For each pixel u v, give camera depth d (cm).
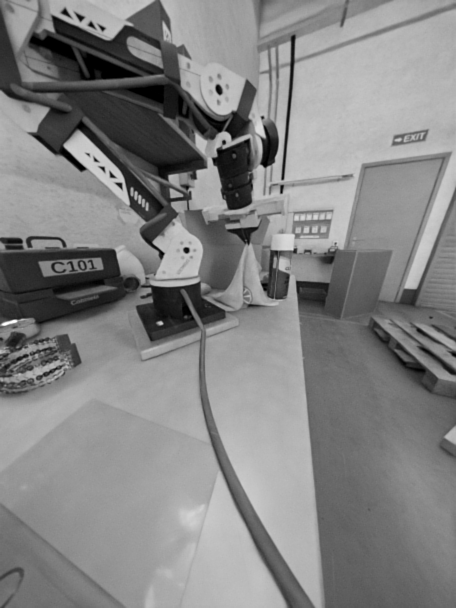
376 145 227.5
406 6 187.2
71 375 20.2
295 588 7.3
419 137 211.9
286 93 244.1
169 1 87.3
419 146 214.3
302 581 7.9
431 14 183.2
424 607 43.8
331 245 280.6
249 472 11.6
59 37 17.1
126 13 68.4
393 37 196.5
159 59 19.7
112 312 38.8
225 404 16.6
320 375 121.3
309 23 188.7
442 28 183.4
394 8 190.4
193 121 27.3
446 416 92.5
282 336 28.8
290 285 64.8
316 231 278.4
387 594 45.4
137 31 18.5
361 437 82.3
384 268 211.4
